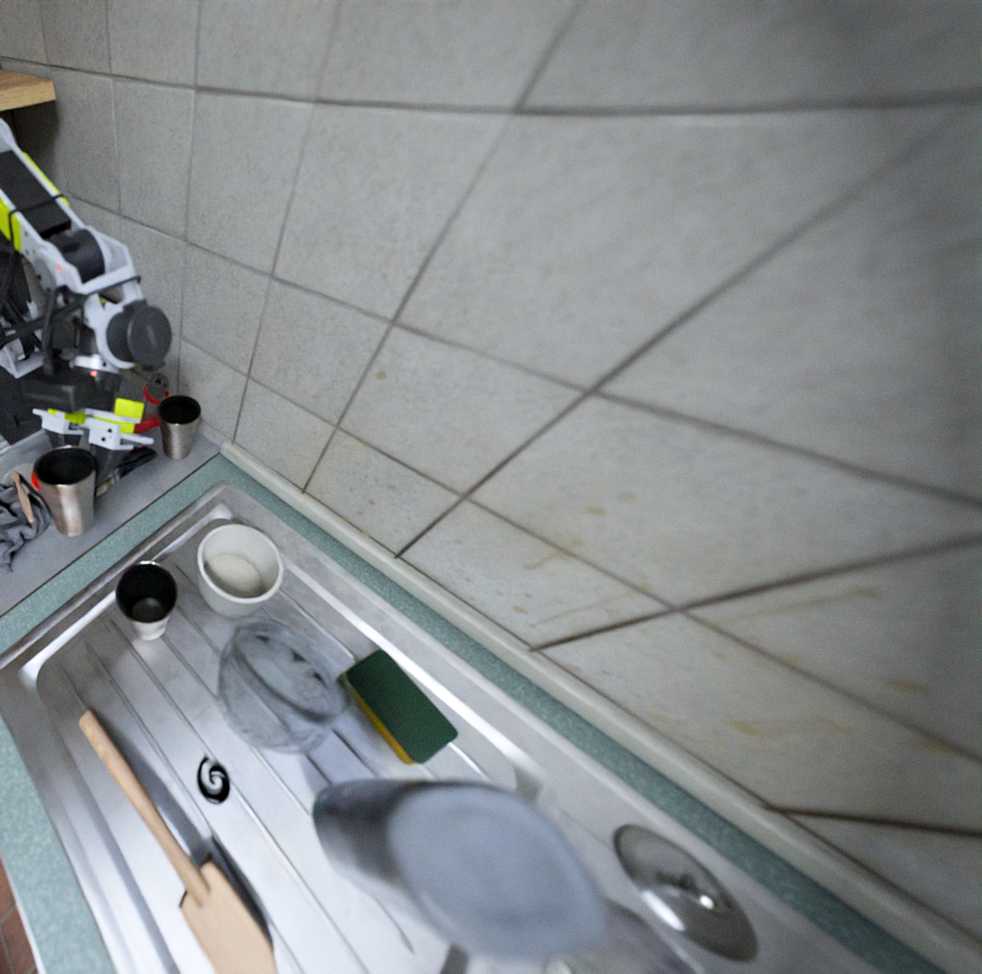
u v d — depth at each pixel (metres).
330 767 0.457
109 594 0.587
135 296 0.446
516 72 0.281
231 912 0.371
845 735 0.348
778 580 0.322
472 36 0.287
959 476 0.257
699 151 0.251
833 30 0.219
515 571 0.453
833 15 0.218
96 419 0.478
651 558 0.362
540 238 0.307
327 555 0.611
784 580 0.317
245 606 0.509
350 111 0.351
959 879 0.358
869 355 0.251
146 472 0.735
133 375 0.890
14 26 0.619
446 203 0.334
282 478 0.672
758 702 0.371
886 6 0.212
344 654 0.527
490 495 0.427
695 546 0.339
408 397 0.435
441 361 0.393
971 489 0.257
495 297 0.340
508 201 0.309
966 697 0.301
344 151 0.368
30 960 0.967
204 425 0.772
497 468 0.406
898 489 0.270
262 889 0.404
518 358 0.350
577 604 0.425
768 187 0.244
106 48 0.510
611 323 0.304
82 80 0.565
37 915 0.400
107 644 0.549
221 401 0.690
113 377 0.476
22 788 0.456
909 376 0.248
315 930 0.389
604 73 0.259
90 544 0.645
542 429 0.366
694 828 0.427
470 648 0.523
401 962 0.379
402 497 0.509
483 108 0.297
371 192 0.367
